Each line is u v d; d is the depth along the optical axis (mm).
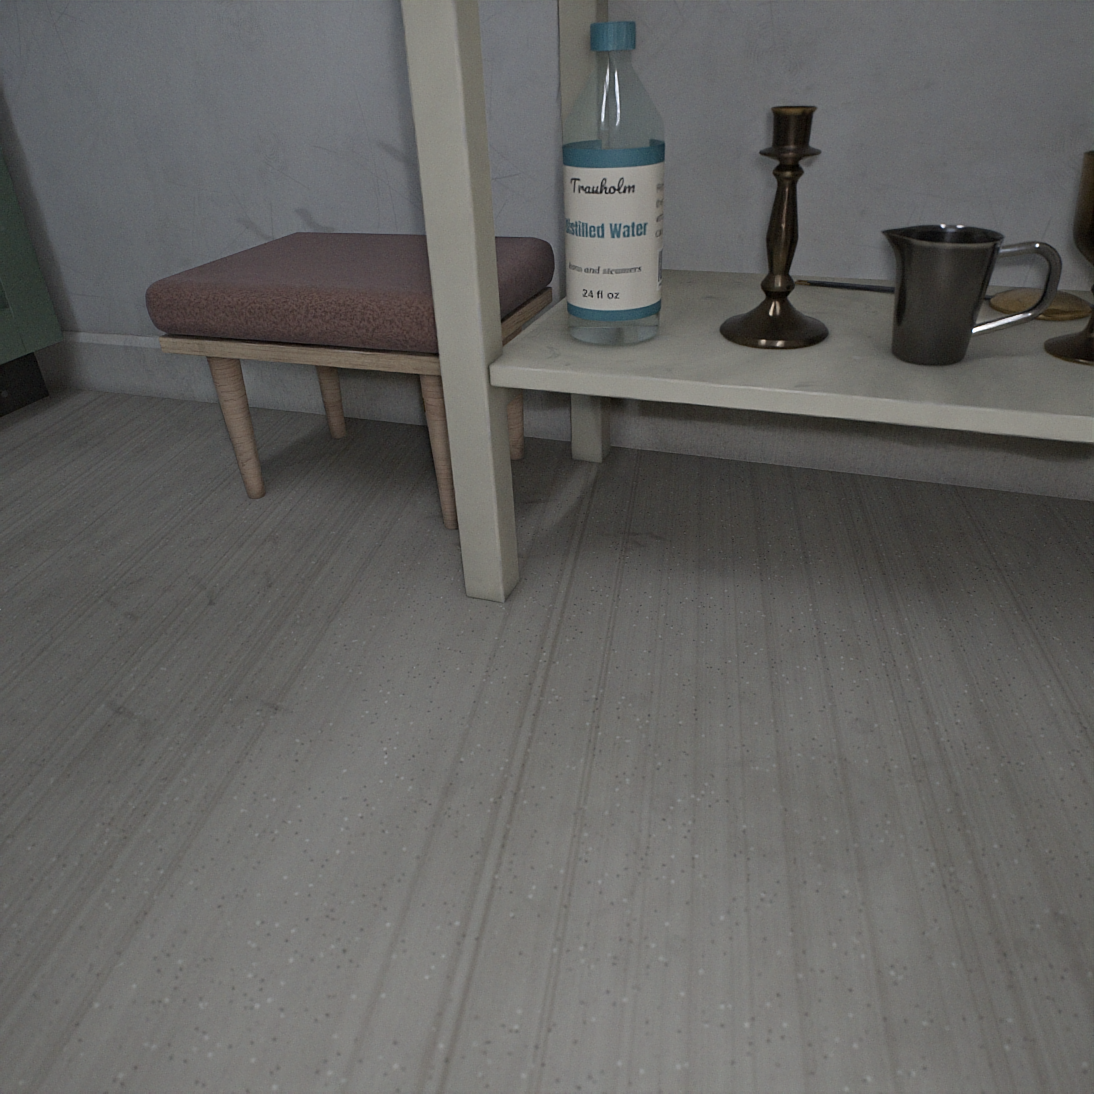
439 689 670
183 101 1033
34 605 800
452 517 882
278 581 818
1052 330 673
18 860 539
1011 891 489
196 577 831
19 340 1188
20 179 1185
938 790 558
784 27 778
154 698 675
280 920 495
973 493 911
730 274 869
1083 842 515
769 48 791
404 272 800
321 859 532
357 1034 434
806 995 442
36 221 1214
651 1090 404
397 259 853
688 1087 405
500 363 654
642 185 615
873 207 830
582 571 810
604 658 695
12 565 867
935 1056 411
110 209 1157
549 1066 416
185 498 983
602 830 543
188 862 534
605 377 623
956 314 583
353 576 820
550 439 1083
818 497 918
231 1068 421
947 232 612
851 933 471
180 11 974
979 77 744
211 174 1073
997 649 681
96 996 456
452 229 600
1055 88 728
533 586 792
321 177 1022
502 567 750
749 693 650
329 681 684
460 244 604
